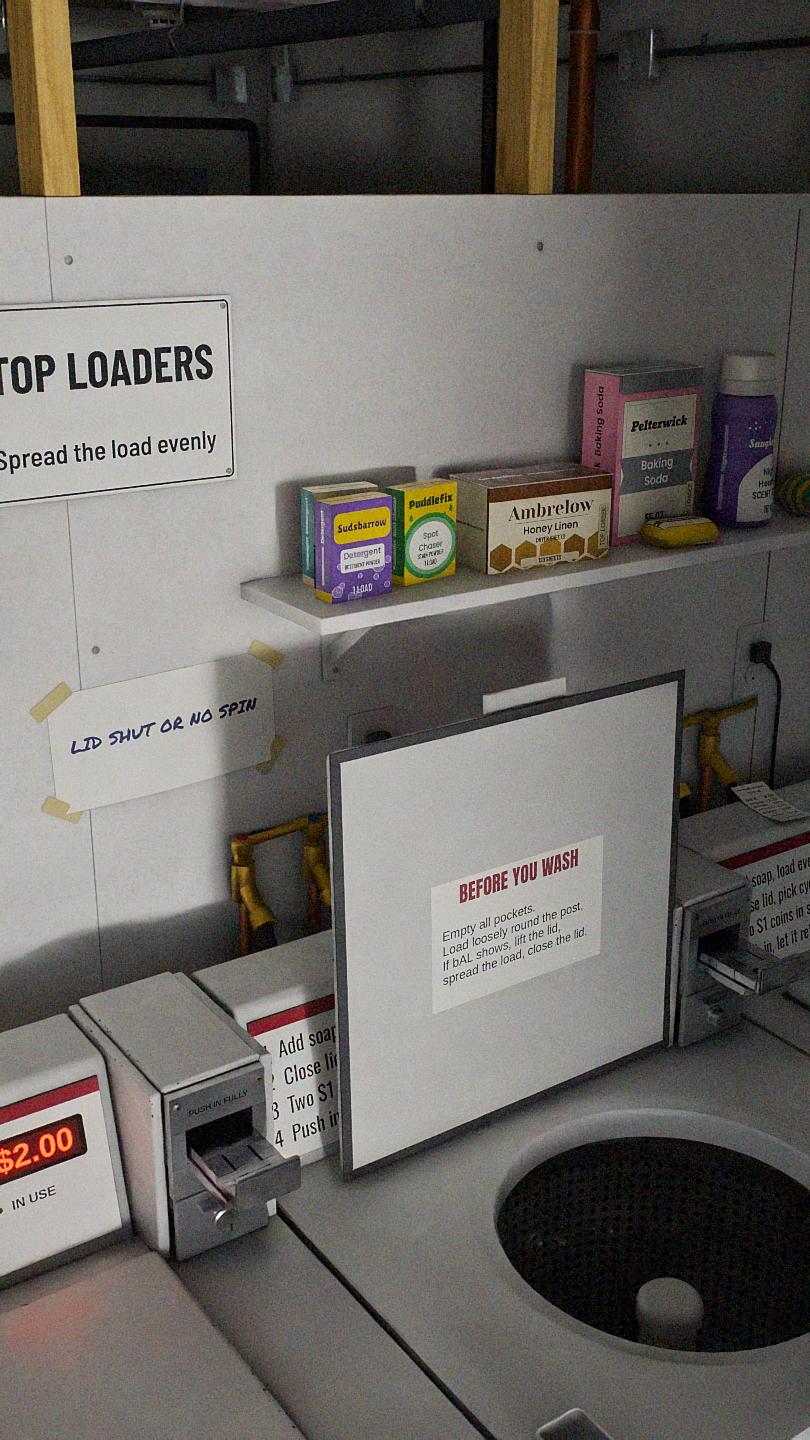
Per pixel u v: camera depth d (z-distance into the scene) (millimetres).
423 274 1752
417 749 1519
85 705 1657
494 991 1667
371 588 1670
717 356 2060
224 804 1802
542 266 1847
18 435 1524
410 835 1542
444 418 1827
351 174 4531
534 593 1750
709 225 1984
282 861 1876
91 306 1530
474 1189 1614
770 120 3209
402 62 4221
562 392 1921
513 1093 1727
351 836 1498
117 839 1730
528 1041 1720
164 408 1607
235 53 4735
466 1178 1627
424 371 1791
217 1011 1577
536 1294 1470
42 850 1679
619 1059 1819
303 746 1845
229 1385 1322
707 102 3342
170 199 1551
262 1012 1606
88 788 1687
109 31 4493
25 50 1451
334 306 1696
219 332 1619
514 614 1981
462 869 1595
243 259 1616
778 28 3147
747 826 2043
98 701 1665
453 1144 1683
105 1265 1494
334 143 4574
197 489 1662
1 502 1533
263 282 1637
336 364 1719
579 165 1967
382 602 1650
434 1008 1622
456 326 1799
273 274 1642
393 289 1734
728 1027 1910
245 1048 1501
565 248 1859
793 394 2168
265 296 1644
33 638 1601
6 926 1680
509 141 1817
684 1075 1815
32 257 1486
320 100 4592
